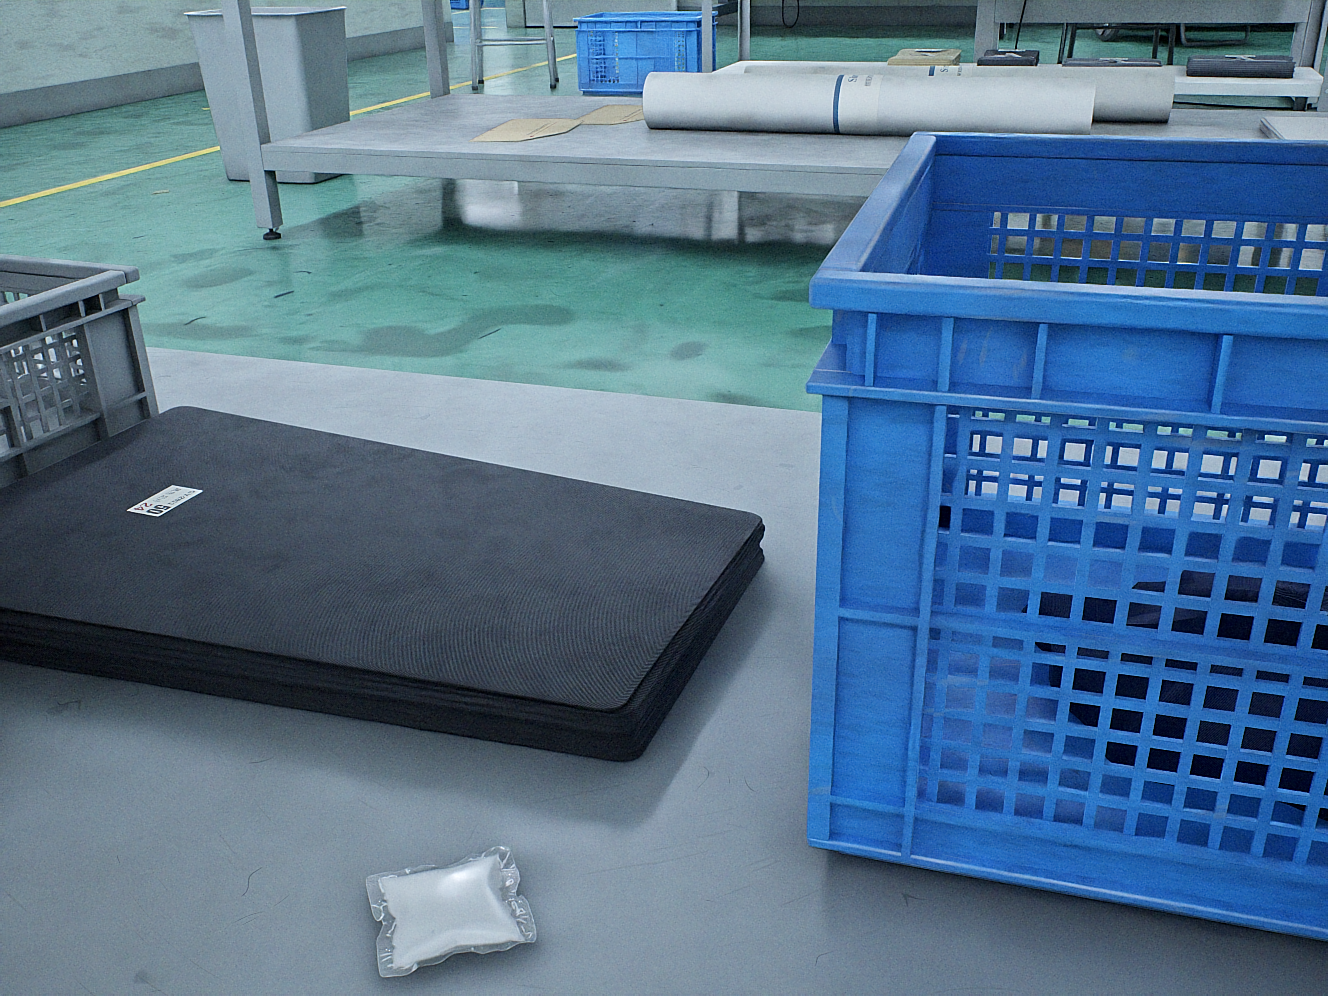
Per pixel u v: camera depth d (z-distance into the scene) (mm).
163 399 1162
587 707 626
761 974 512
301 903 555
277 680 688
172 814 613
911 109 2413
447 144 2505
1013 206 741
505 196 3015
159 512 846
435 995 505
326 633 695
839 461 480
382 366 1858
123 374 1036
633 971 514
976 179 741
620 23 4674
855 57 5883
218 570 767
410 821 604
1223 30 6789
